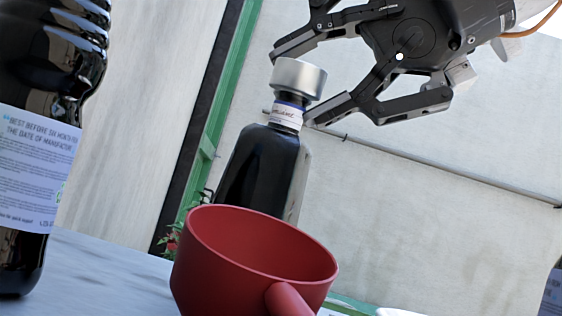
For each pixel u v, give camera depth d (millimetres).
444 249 3979
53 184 360
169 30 1461
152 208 2099
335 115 590
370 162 3985
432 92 580
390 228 3973
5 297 360
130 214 1708
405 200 3983
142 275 570
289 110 586
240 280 380
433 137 4004
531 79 4038
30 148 348
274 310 363
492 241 3990
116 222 1544
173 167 2316
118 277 525
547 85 4040
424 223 3981
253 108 3975
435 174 3995
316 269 441
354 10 595
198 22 1849
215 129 3358
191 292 395
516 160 4015
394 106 581
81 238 681
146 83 1389
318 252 443
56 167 359
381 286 3957
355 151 3985
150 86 1443
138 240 2007
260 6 3401
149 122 1568
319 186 3969
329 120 590
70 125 361
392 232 3972
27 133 347
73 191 1072
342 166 3979
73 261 534
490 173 4007
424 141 4001
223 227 452
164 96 1666
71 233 695
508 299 3979
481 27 580
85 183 1134
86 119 1016
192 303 394
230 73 3277
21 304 356
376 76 587
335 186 3972
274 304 367
